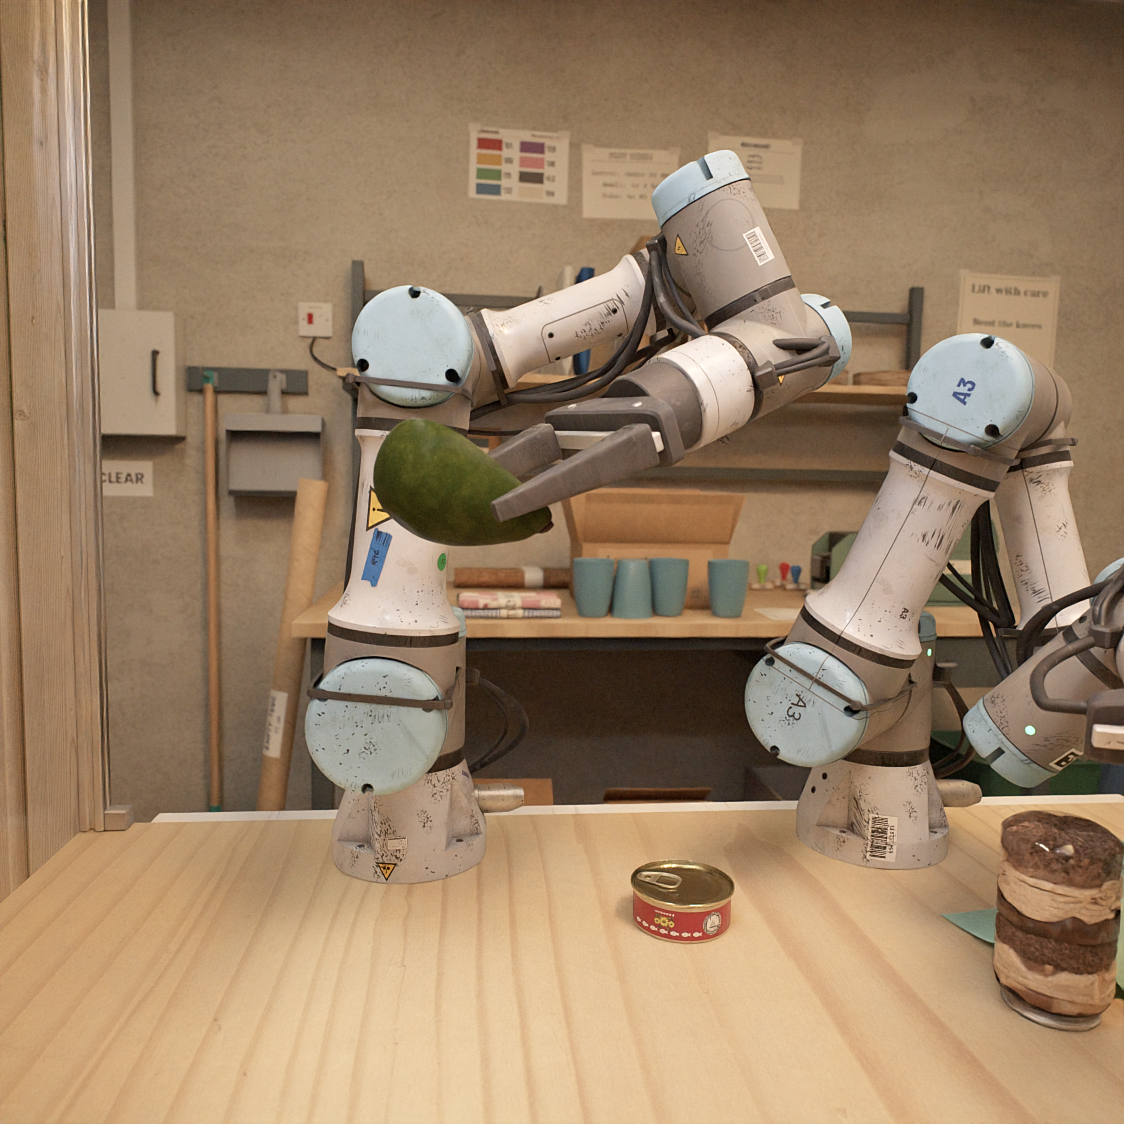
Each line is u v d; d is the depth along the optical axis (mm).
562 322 664
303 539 1843
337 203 2294
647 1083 462
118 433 2188
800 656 638
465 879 696
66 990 536
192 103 2232
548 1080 463
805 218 2438
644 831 800
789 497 2503
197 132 2240
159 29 2208
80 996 530
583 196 2362
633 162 2370
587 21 2325
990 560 702
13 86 651
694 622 1741
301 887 677
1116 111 2514
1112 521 2624
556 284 2376
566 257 2373
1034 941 515
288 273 2295
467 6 2288
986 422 559
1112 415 2595
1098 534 2623
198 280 2271
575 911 647
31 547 684
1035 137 2493
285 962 571
